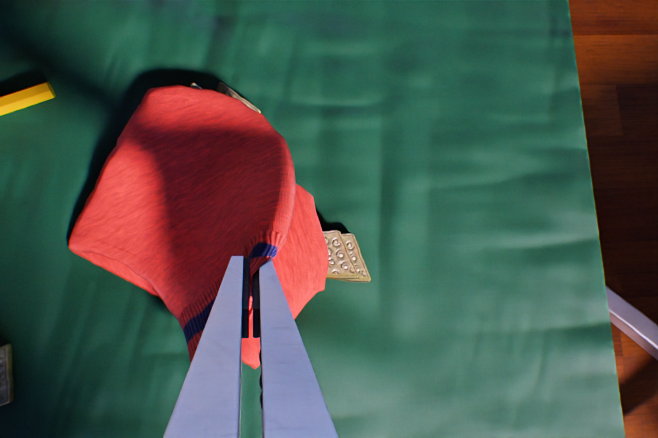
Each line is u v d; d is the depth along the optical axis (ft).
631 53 3.390
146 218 0.780
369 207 0.849
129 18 0.855
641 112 3.336
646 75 3.377
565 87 0.913
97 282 0.791
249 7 0.878
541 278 0.860
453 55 0.901
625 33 3.406
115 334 0.783
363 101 0.874
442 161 0.872
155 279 0.764
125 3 0.858
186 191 0.772
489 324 0.840
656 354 2.786
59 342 0.774
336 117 0.865
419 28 0.902
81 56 0.838
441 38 0.904
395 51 0.892
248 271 0.571
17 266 0.783
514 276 0.856
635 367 3.093
